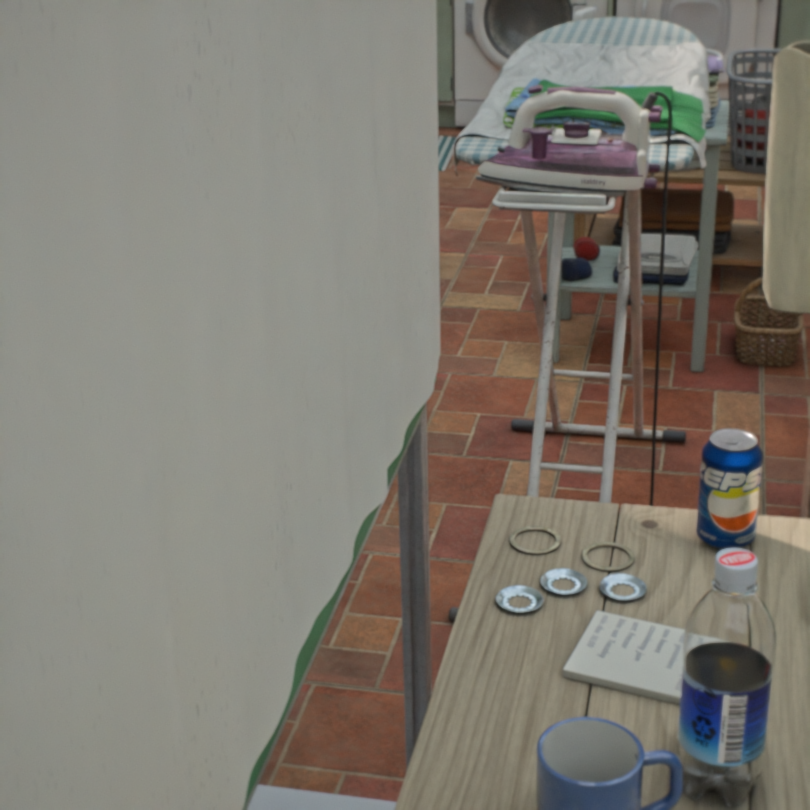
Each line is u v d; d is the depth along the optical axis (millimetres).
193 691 923
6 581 635
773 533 1584
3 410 626
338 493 1242
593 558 1548
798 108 1645
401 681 2620
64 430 698
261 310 988
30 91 637
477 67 5798
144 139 774
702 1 5471
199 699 931
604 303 4210
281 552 1081
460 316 4150
